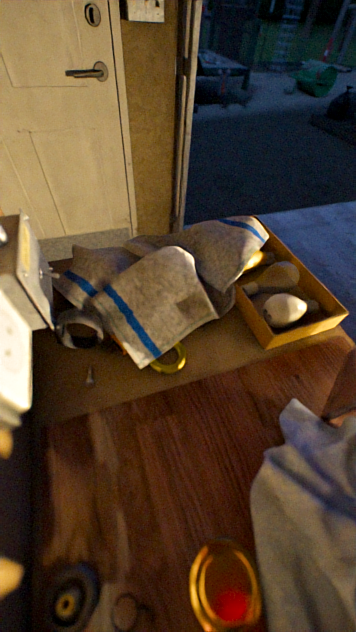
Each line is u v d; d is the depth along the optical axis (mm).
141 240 511
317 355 406
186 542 262
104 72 1076
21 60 979
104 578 243
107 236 1713
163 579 245
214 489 291
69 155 1275
